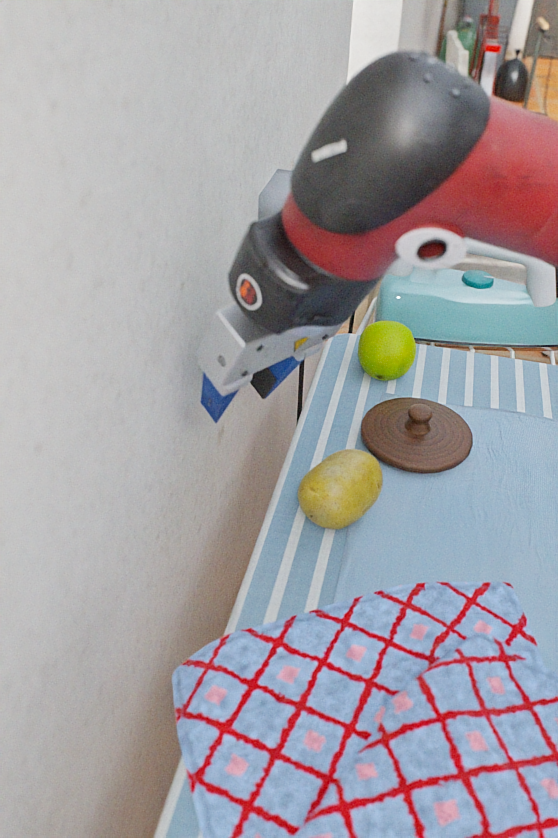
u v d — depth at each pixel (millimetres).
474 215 415
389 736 479
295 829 445
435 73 373
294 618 574
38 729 416
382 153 377
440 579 612
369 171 385
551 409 811
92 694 495
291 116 811
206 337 520
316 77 917
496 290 908
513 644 559
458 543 645
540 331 922
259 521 1065
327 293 461
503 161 397
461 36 4704
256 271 448
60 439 385
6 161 292
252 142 665
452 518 669
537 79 5849
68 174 344
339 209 408
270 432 1029
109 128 377
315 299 461
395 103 368
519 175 403
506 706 507
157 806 735
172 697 722
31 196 315
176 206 498
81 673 469
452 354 893
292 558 628
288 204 451
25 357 335
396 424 747
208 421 682
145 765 663
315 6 836
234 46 562
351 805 444
